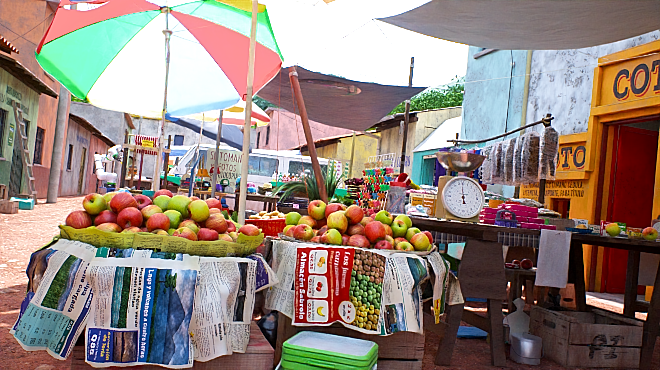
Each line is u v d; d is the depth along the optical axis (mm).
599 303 5630
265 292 3435
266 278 1928
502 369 2766
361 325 1966
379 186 3570
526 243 4972
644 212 6789
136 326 1586
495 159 6431
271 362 1877
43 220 8905
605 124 6590
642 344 3062
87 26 4020
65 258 1655
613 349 2978
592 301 5730
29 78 12431
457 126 10842
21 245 5621
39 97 15119
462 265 2736
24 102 13703
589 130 6656
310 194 4694
